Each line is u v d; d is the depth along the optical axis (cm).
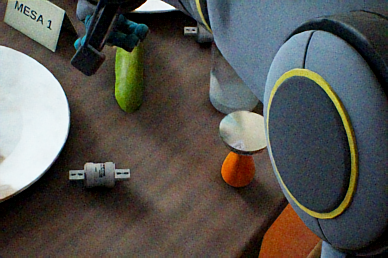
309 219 30.5
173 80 104.0
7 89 99.2
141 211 90.0
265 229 91.3
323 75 27.7
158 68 105.2
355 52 26.8
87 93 101.2
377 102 26.0
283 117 29.8
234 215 90.8
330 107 27.2
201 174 94.2
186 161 95.3
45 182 91.5
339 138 27.0
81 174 90.8
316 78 27.8
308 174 29.0
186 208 90.8
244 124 88.1
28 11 105.7
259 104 102.5
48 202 89.7
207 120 99.9
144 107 100.4
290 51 29.6
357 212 27.6
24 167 90.6
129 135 97.2
